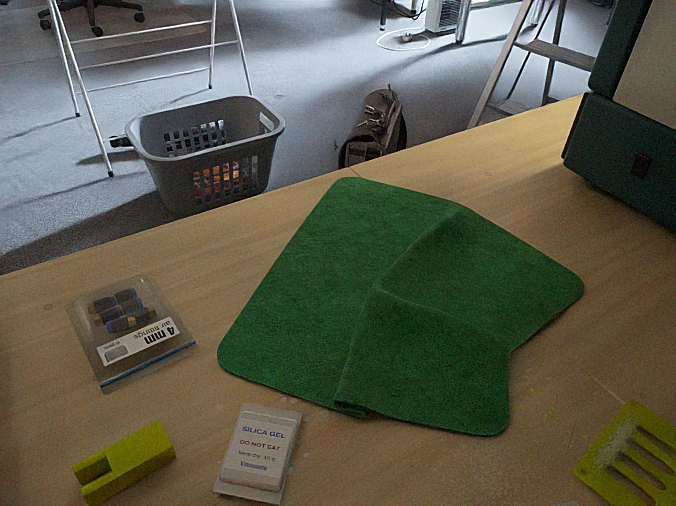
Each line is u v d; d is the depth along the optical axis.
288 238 0.485
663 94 0.457
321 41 3.073
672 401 0.367
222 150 1.644
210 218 0.503
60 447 0.327
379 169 0.578
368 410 0.347
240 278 0.443
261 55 2.884
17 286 0.428
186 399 0.355
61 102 2.391
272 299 0.423
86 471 0.304
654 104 0.467
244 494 0.305
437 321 0.394
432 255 0.463
